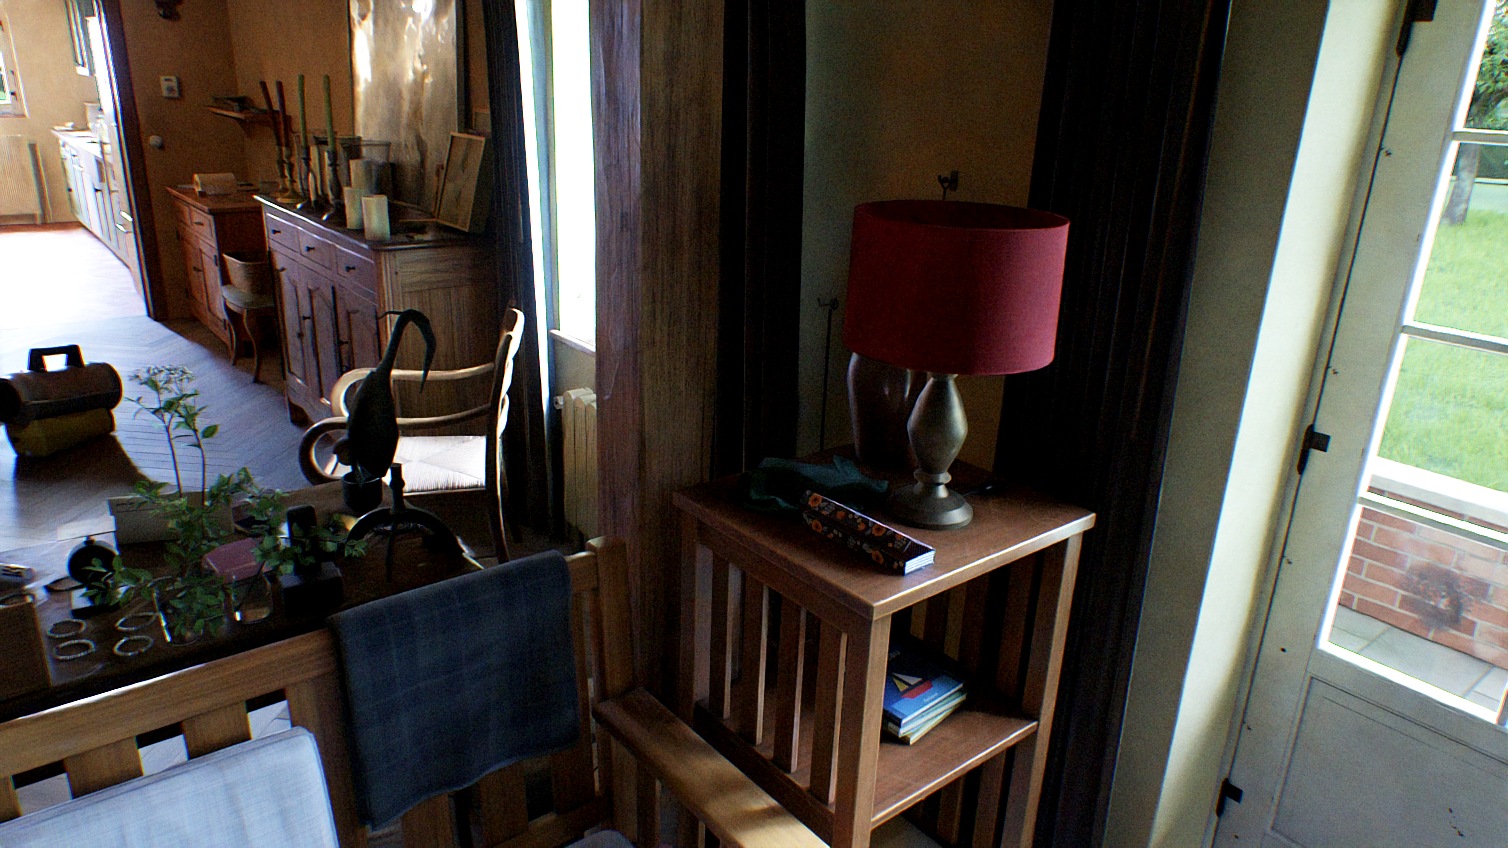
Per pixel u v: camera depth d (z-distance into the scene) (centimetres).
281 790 138.9
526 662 169.4
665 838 217.7
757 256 248.8
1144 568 181.8
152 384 162.3
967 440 228.9
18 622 150.2
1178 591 194.7
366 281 367.2
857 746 153.8
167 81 624.9
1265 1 163.0
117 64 607.6
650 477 189.9
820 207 252.2
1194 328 182.4
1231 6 167.2
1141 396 172.7
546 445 364.1
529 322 352.8
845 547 160.3
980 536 166.1
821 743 163.4
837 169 245.1
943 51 214.2
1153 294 168.8
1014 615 190.5
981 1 204.6
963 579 156.0
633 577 198.7
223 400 517.6
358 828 159.3
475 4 375.7
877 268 150.8
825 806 164.7
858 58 233.2
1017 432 199.4
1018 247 144.0
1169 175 161.8
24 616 150.5
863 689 150.2
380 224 353.6
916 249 145.5
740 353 267.2
